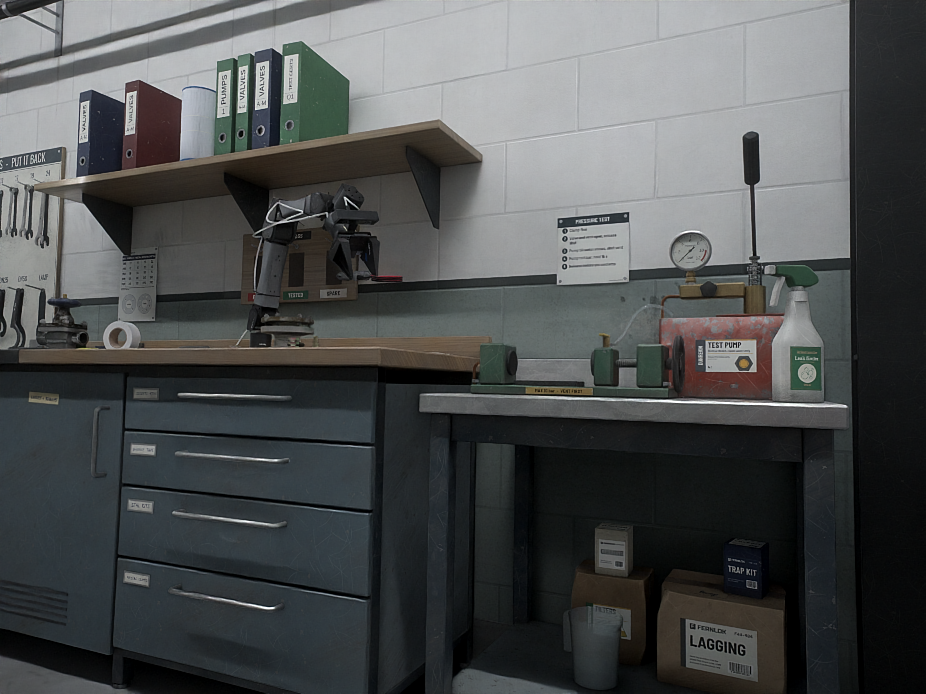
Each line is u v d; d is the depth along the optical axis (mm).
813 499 1150
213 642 1662
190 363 1704
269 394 1635
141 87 2392
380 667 1546
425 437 1751
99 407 1836
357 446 1523
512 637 1791
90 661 1991
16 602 1976
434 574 1439
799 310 1253
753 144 1365
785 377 1237
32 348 2058
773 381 1261
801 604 1618
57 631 1897
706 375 1590
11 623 1979
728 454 1217
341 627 1511
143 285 2730
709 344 1591
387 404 1579
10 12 2841
